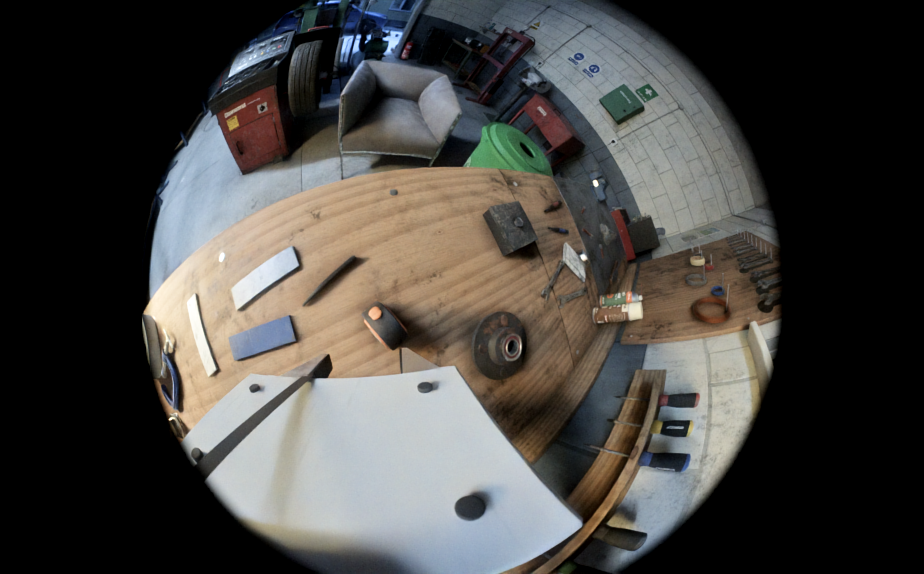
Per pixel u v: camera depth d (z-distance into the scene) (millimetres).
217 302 123
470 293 366
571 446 270
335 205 264
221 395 87
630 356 412
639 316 444
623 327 572
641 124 857
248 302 165
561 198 656
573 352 513
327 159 1007
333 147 1034
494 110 2309
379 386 64
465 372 331
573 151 1661
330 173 1018
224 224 522
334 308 245
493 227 408
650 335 397
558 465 238
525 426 378
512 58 1212
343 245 266
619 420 239
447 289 344
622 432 206
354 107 572
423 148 999
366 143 815
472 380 335
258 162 622
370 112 740
